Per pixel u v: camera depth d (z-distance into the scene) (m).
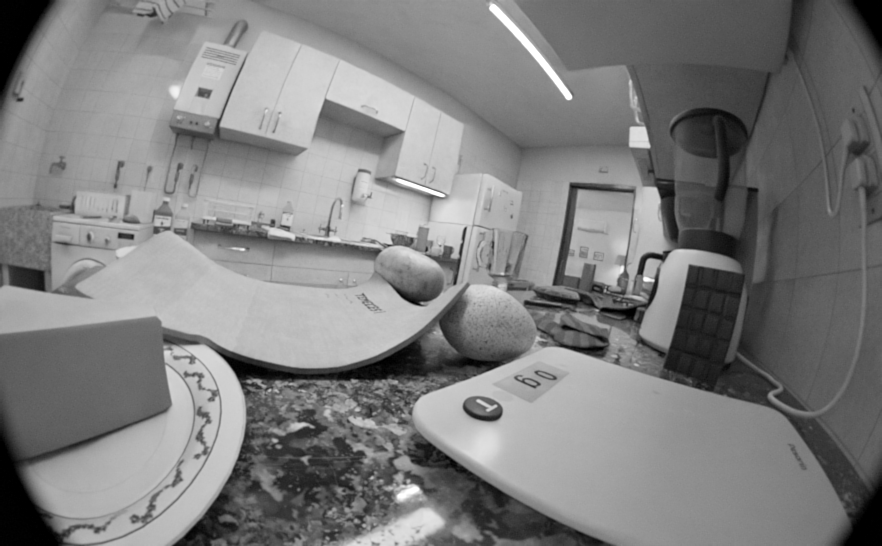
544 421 0.105
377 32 1.634
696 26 0.173
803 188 0.168
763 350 0.265
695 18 0.161
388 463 0.087
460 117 2.764
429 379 0.167
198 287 0.148
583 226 6.933
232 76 1.077
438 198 2.623
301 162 1.762
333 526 0.051
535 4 0.263
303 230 1.813
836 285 0.090
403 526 0.058
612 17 0.238
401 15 1.427
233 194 1.459
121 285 0.083
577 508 0.054
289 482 0.062
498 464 0.075
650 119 0.569
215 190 1.359
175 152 1.083
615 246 6.465
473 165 3.047
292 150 1.570
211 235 1.026
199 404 0.067
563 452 0.083
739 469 0.051
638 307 0.535
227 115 1.085
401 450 0.096
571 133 2.841
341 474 0.074
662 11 0.183
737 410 0.101
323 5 1.262
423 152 2.145
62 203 0.434
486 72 2.062
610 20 0.245
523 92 2.264
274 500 0.052
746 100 0.296
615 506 0.053
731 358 0.231
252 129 1.221
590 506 0.055
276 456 0.071
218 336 0.113
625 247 6.274
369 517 0.059
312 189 1.873
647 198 2.037
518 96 2.359
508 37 1.537
